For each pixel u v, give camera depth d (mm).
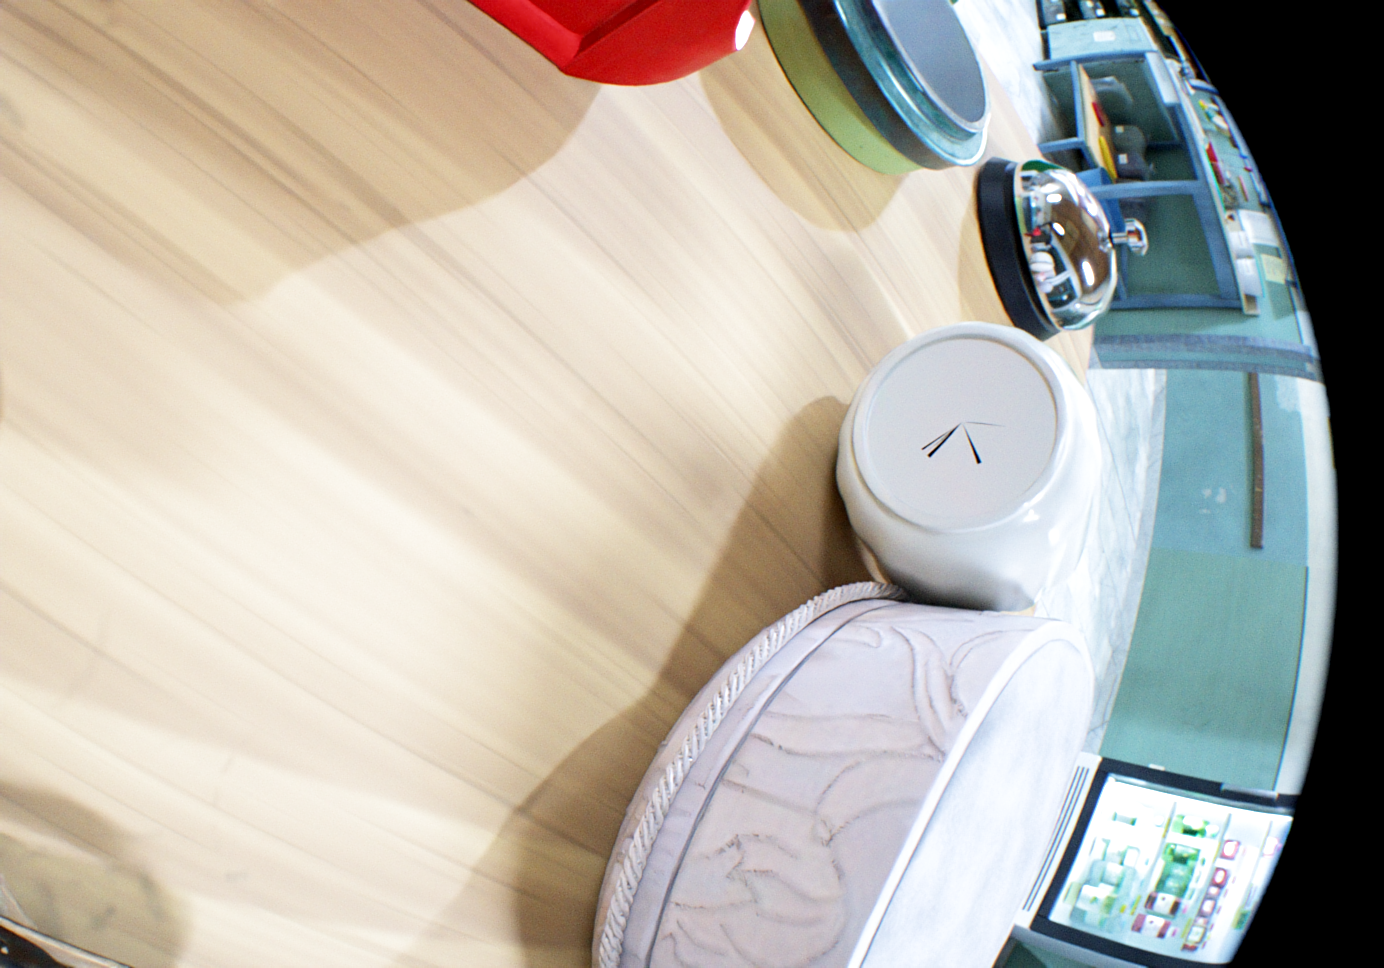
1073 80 1771
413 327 153
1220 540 2015
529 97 161
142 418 133
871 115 184
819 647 161
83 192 124
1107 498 2205
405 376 153
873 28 165
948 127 181
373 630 154
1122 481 2315
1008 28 1927
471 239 157
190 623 139
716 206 185
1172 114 1262
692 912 135
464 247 157
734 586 195
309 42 138
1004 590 156
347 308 147
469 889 168
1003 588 155
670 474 183
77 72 120
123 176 127
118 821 135
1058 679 137
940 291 236
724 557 192
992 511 150
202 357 137
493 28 156
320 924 153
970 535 154
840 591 174
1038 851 145
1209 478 2170
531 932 177
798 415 202
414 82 149
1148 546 2404
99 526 131
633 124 173
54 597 128
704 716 156
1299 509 1499
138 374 132
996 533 149
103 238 127
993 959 141
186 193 132
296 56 138
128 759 135
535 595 169
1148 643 2221
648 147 175
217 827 143
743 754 146
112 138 125
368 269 148
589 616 176
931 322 233
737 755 147
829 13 168
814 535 208
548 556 170
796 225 199
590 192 169
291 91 138
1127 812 1640
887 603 175
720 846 137
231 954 145
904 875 106
